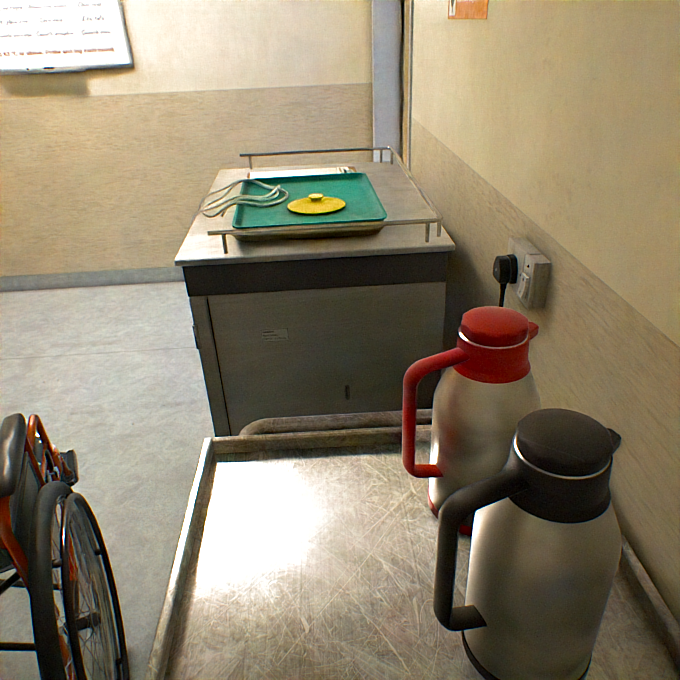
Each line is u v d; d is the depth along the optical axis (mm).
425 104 1777
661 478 655
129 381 2588
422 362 564
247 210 1376
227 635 558
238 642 552
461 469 612
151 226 3380
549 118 887
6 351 2871
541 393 997
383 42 2853
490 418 572
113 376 2630
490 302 1252
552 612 435
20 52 2880
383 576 610
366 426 858
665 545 657
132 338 2941
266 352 1308
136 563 1714
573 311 850
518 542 426
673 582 646
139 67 2961
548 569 418
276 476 749
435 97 1637
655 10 607
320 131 3175
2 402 2479
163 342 2892
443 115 1558
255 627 565
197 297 1234
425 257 1217
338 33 2942
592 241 778
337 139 3202
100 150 3150
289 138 3183
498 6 1077
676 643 515
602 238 751
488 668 503
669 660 522
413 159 2039
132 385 2558
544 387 981
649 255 649
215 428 1407
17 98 2996
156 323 3078
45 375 2659
